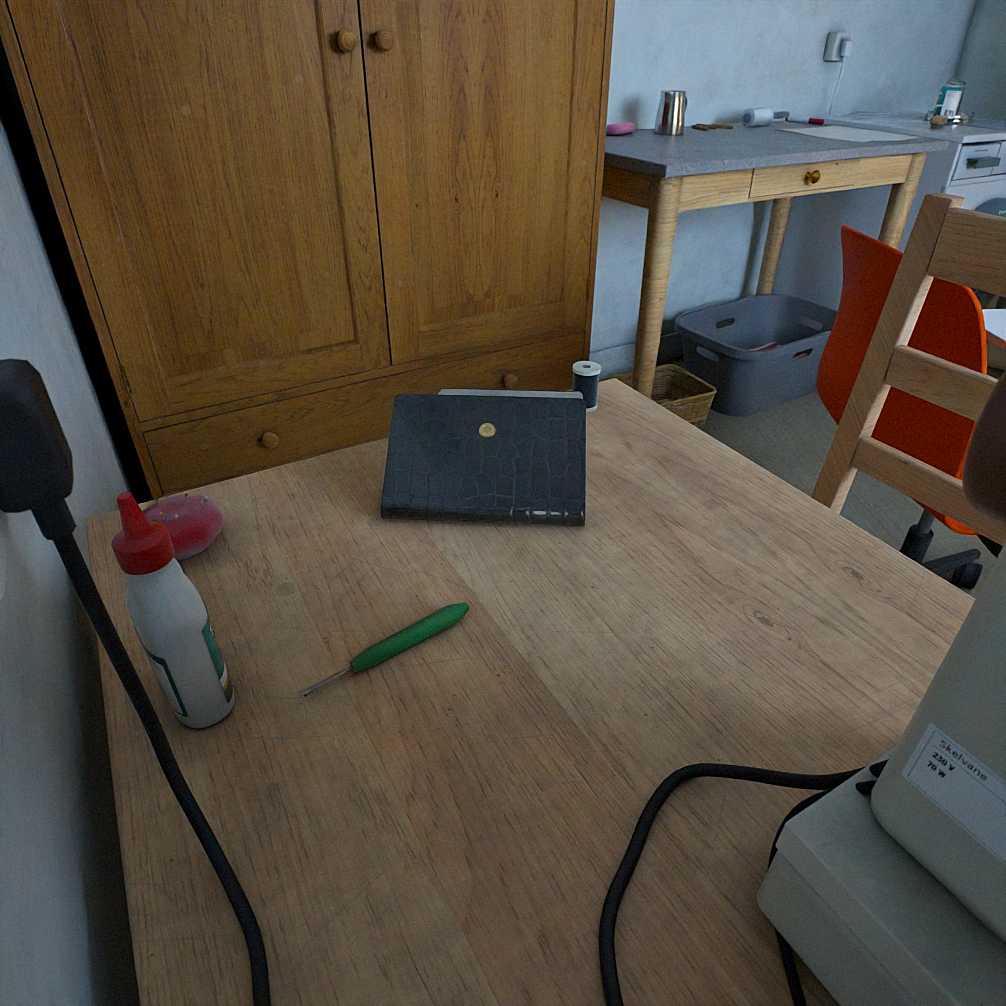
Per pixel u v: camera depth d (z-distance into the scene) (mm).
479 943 302
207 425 1387
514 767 376
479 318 1580
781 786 365
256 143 1179
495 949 300
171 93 1082
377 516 570
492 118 1361
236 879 317
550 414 582
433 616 455
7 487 218
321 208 1288
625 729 396
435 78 1270
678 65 2072
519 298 1610
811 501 586
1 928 230
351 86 1206
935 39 2544
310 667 436
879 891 247
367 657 429
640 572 511
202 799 360
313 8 1124
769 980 288
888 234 2092
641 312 1777
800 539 542
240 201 1213
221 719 399
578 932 306
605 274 2336
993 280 709
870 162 1884
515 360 1689
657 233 1639
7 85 1347
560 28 1336
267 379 1402
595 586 498
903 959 233
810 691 418
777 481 611
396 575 509
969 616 210
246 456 1464
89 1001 286
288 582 503
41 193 1456
